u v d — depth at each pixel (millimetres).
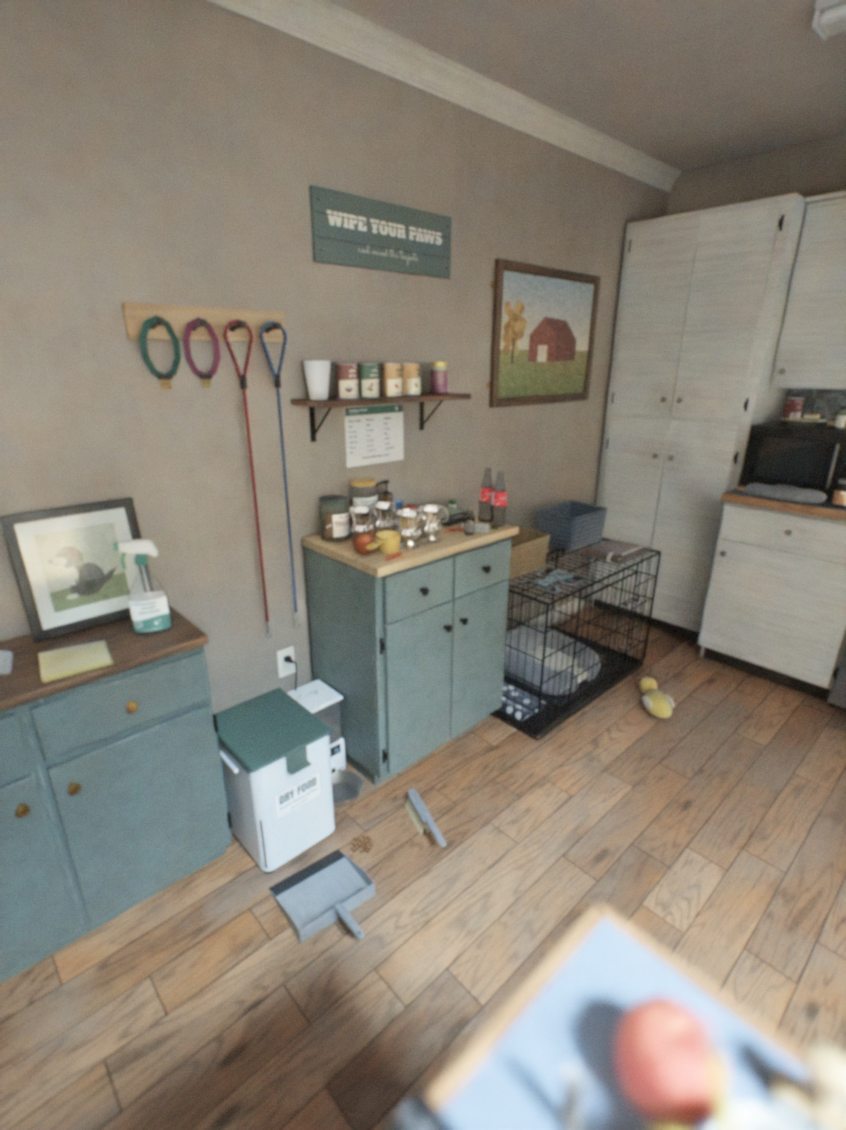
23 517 1446
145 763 1498
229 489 1829
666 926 1592
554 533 2763
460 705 2221
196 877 1744
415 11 1652
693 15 1672
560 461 3062
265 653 2084
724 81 2067
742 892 1694
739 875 1750
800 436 2519
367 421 2127
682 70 1988
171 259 1549
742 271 2551
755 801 2044
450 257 2178
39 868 1380
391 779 2152
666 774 2178
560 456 3050
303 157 1720
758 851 1836
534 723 2460
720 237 2583
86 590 1569
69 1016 1375
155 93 1430
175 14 1416
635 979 562
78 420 1496
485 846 1855
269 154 1652
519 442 2780
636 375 3014
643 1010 472
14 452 1420
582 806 2021
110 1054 1299
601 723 2484
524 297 2523
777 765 2226
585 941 599
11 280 1333
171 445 1672
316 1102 1215
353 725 2091
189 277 1590
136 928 1587
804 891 1697
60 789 1366
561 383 2870
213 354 1688
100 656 1411
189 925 1596
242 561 1925
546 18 1686
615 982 560
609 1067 492
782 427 2569
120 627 1577
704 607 2892
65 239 1382
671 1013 465
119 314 1498
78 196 1378
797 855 1821
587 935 607
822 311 2488
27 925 1395
